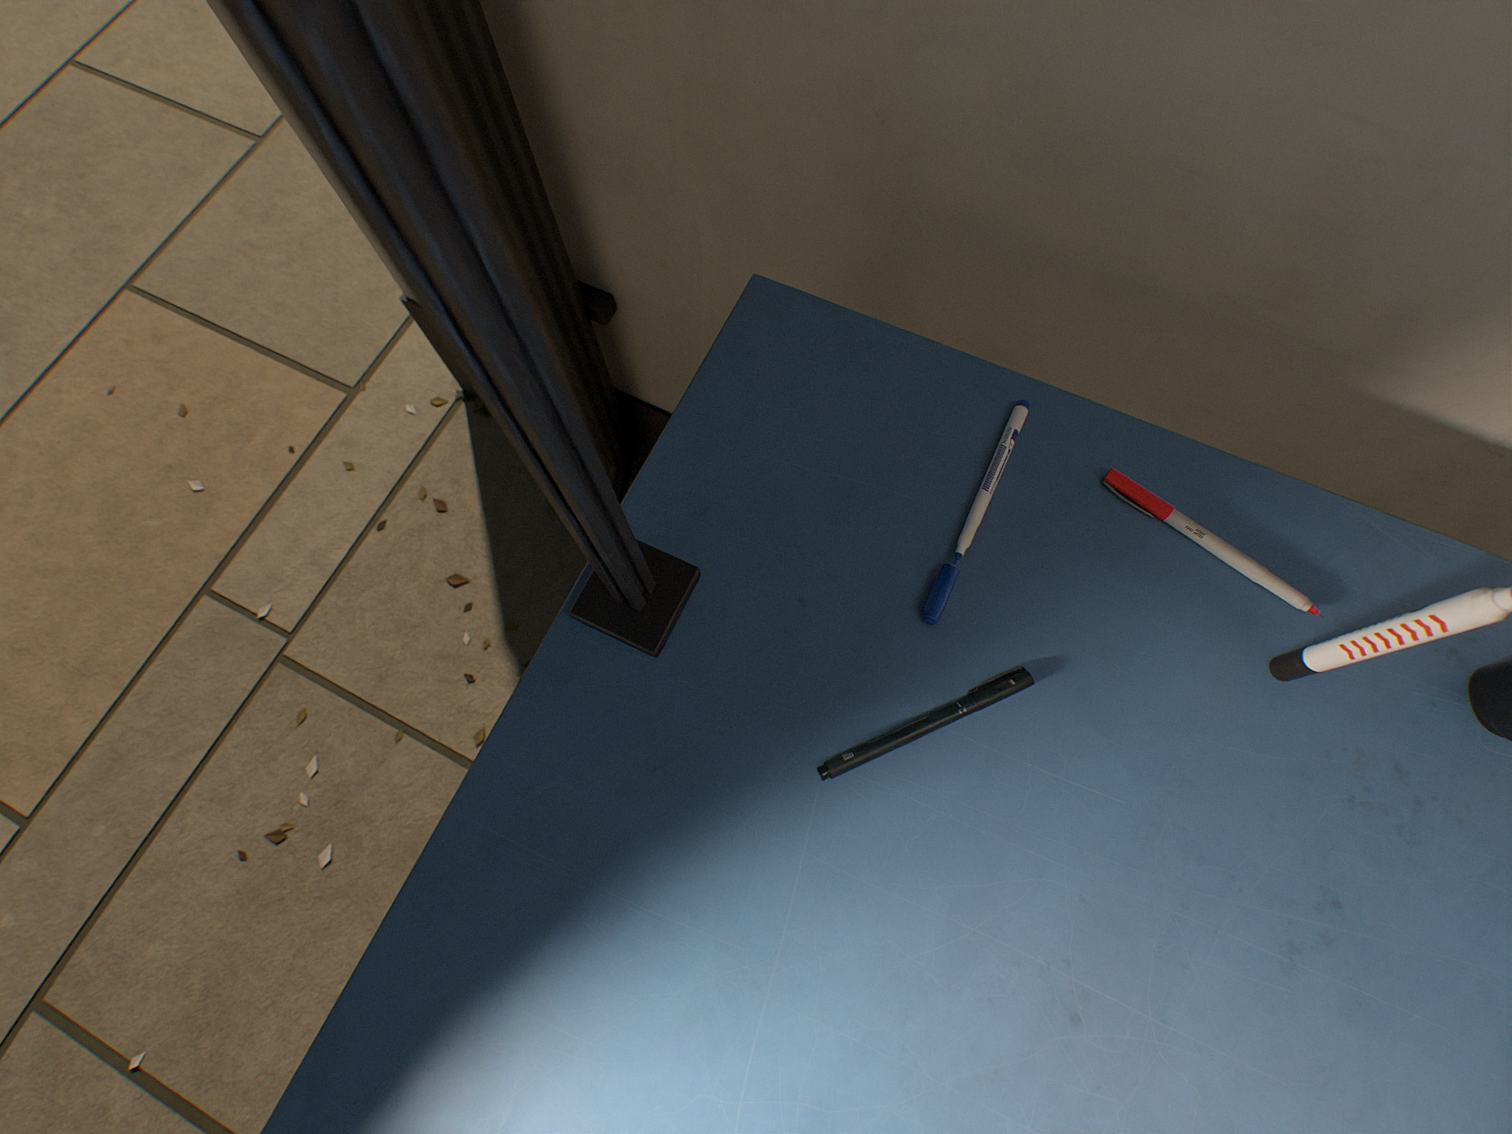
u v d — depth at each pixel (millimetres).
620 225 810
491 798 438
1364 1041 389
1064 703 450
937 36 481
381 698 1310
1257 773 434
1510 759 434
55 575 1397
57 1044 1144
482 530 1410
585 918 416
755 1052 393
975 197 573
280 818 1247
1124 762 438
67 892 1215
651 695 456
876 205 624
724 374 529
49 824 1251
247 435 1487
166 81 1813
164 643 1352
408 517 1422
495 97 640
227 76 1814
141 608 1373
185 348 1558
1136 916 411
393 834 1235
